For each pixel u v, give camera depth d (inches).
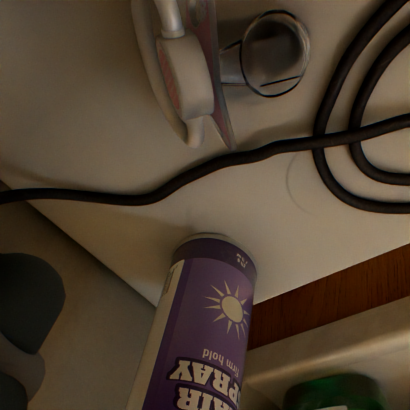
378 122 7.34
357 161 8.01
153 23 6.59
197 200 9.10
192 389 7.43
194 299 8.59
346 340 12.01
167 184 8.64
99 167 8.59
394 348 11.61
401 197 8.81
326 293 14.27
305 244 9.92
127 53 6.93
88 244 10.24
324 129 7.59
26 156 8.48
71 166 8.60
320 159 8.01
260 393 13.96
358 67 6.94
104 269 11.24
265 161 8.32
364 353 11.85
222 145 8.10
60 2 6.43
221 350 8.18
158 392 7.33
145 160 8.42
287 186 8.73
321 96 7.32
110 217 9.57
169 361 7.70
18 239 9.36
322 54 6.81
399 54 6.76
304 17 6.43
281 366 12.88
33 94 7.52
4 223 9.18
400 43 6.46
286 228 9.58
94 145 8.22
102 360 10.41
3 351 4.55
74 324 10.00
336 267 10.45
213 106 6.29
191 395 7.36
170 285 9.09
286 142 7.63
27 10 6.53
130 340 11.36
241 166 8.43
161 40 5.73
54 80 7.32
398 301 11.76
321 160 8.03
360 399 12.07
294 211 9.21
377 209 8.83
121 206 9.32
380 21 6.25
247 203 9.11
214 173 8.58
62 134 8.08
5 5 6.49
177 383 7.43
